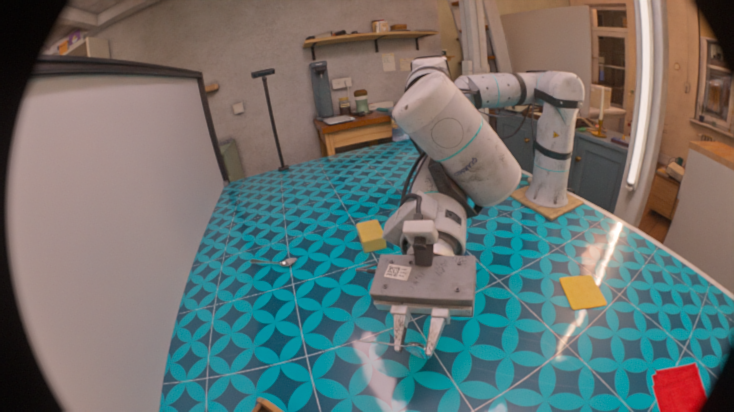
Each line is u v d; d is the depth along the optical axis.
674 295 0.368
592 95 1.839
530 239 0.669
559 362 0.355
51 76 0.174
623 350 0.324
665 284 0.405
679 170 1.387
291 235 0.827
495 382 0.357
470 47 1.549
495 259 0.624
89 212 0.298
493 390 0.346
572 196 0.817
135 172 0.489
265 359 0.439
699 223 0.789
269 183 1.274
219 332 0.495
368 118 1.664
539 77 0.673
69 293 0.206
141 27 1.156
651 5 0.433
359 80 1.978
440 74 0.327
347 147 2.185
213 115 1.699
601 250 0.572
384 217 0.863
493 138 0.361
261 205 1.055
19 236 0.126
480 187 0.386
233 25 1.463
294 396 0.372
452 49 3.147
